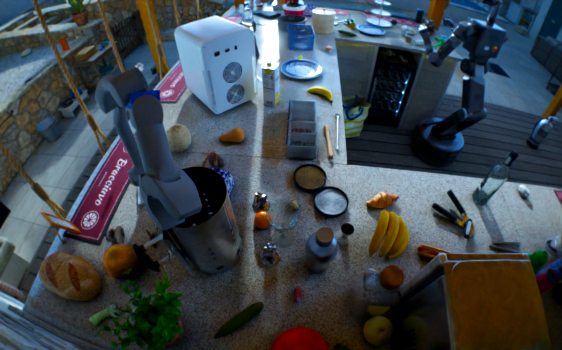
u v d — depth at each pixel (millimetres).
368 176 1071
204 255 696
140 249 626
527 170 2380
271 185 1040
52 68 2611
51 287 664
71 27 3175
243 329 702
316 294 771
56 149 2570
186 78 1377
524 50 5425
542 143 2721
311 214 956
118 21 4521
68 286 665
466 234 861
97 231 885
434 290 499
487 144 2632
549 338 351
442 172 2337
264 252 804
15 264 1515
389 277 558
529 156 2531
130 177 886
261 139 1209
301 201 992
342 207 963
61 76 2824
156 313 598
